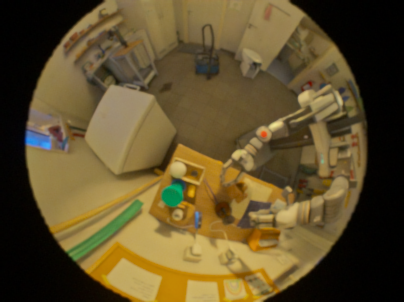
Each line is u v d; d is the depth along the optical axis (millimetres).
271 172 1251
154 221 361
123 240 156
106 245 87
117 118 475
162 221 391
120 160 444
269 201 405
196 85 1441
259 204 398
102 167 494
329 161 193
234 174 428
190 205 384
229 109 1389
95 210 154
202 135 1328
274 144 948
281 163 1287
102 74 907
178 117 1359
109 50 582
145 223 315
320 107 159
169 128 984
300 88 1238
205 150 1302
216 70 1360
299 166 1278
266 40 757
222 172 375
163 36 1075
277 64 1693
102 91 1144
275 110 1419
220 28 1000
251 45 1038
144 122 536
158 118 676
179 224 388
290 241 326
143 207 424
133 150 536
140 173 850
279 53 1472
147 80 1299
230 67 1531
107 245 90
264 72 1566
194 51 1593
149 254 157
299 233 389
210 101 1401
